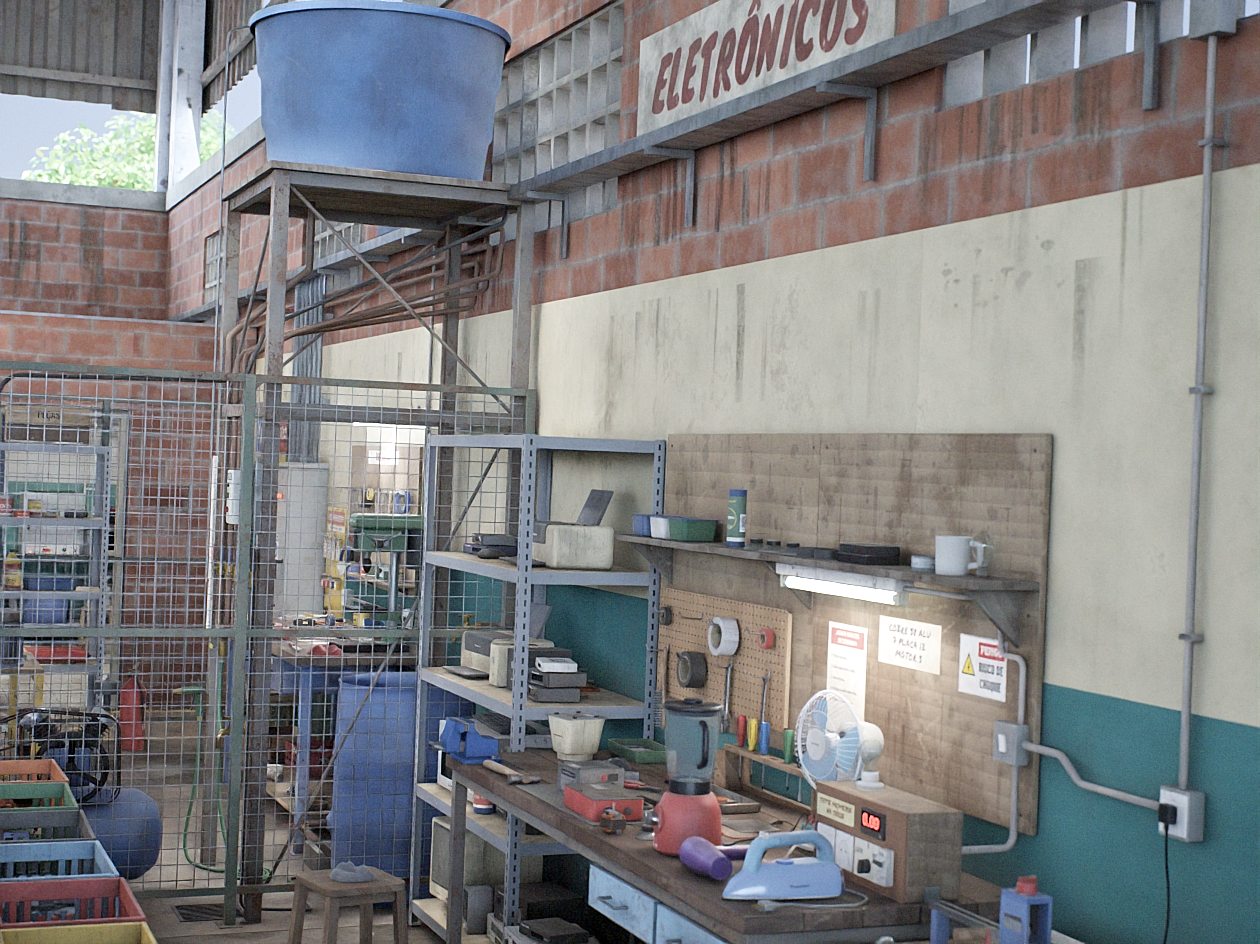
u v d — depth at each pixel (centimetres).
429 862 744.2
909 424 483.6
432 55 736.3
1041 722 425.0
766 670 544.6
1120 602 400.0
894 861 416.2
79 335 1258.4
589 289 706.9
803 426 538.3
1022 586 421.8
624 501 662.9
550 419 737.7
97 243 1707.6
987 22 427.6
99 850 518.9
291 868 807.8
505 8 814.5
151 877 780.6
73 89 1725.3
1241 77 372.6
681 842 450.2
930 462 469.1
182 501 1286.3
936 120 479.4
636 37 672.0
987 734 441.1
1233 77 374.8
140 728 1105.8
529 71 795.4
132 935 439.5
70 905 506.5
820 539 521.5
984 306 453.0
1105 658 404.1
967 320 459.8
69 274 1698.7
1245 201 368.0
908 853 412.9
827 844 417.4
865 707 494.9
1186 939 376.3
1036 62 443.2
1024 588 422.0
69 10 1725.3
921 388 478.7
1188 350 382.3
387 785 740.3
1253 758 360.2
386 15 728.5
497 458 744.0
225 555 805.3
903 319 488.3
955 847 417.5
